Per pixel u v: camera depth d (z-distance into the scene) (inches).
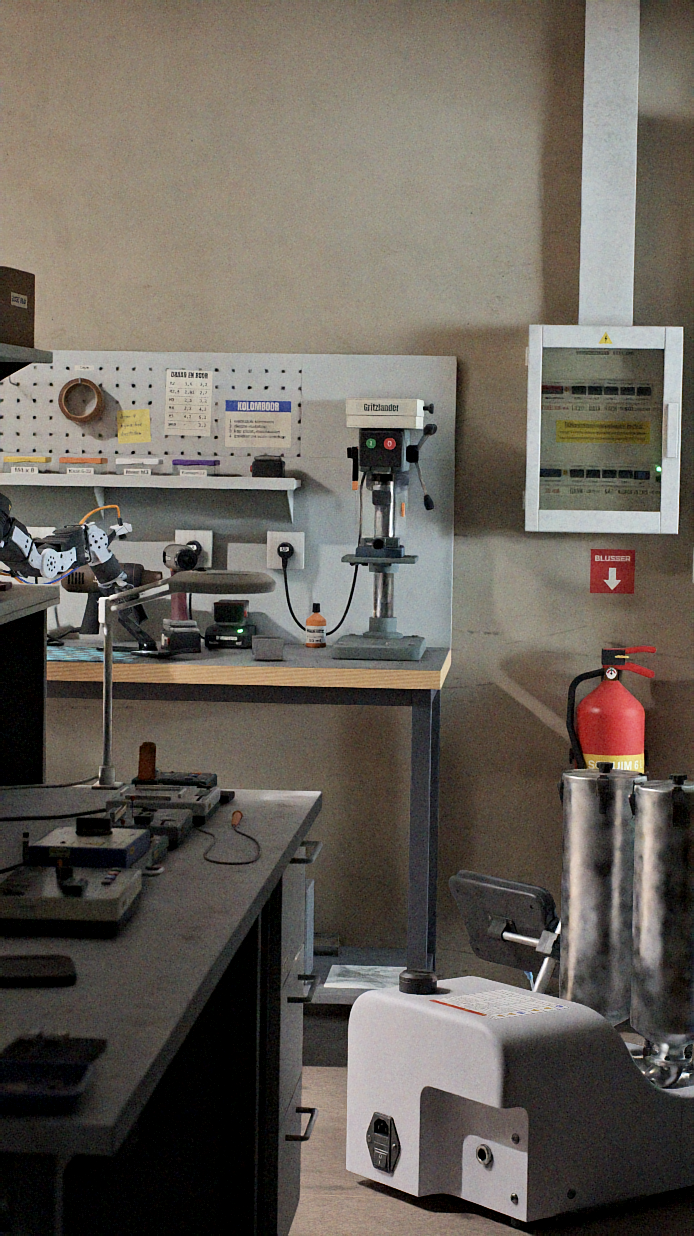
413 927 218.54
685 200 235.04
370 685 216.41
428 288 237.29
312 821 164.56
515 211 236.23
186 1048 156.34
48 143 238.94
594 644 238.40
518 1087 175.14
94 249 239.29
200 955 117.68
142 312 239.37
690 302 235.63
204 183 238.13
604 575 237.86
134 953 117.88
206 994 113.29
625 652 234.16
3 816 158.30
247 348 238.88
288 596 237.29
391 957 235.52
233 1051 154.13
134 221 238.85
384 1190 186.86
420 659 225.63
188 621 229.43
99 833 134.34
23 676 171.32
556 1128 177.45
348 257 237.63
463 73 235.72
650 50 234.36
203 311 238.95
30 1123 89.16
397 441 224.57
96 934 120.91
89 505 240.05
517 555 238.36
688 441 236.51
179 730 241.79
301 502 238.58
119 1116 90.21
